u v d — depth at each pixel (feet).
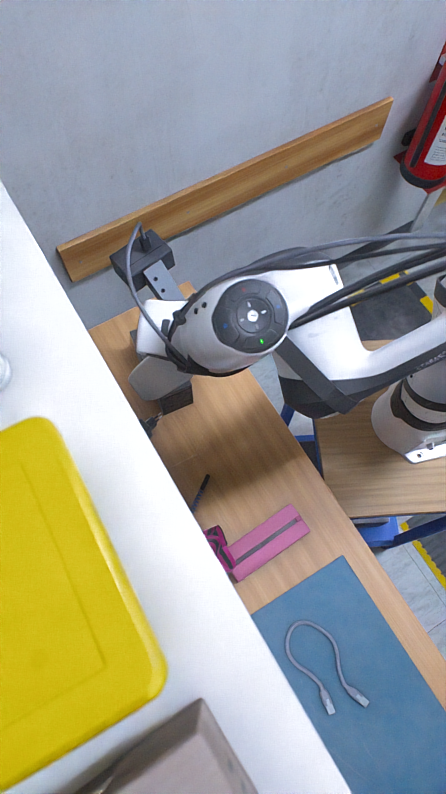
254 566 3.005
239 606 1.381
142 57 3.135
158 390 2.165
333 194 5.560
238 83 3.676
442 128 4.753
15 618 1.023
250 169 4.405
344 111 4.534
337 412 1.832
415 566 5.790
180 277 5.318
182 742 0.938
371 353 1.802
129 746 1.263
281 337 1.591
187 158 4.010
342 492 3.409
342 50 3.938
